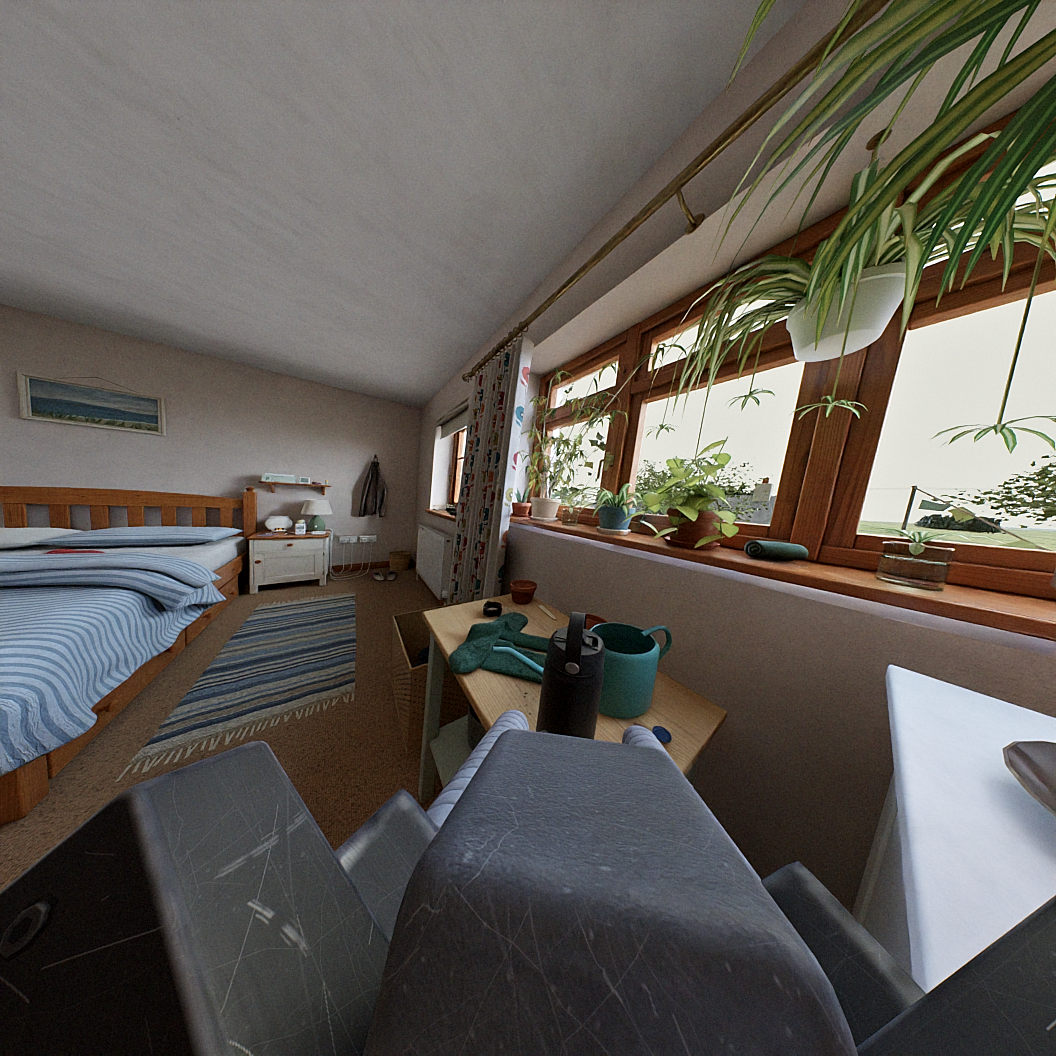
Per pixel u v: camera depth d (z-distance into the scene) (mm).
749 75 515
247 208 857
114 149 723
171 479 1898
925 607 334
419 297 1201
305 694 1053
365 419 2536
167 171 767
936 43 157
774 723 455
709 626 541
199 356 1889
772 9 461
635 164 682
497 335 1389
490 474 1156
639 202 708
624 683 375
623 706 379
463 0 471
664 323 853
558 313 976
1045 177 298
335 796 717
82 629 747
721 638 523
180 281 1199
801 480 580
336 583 2277
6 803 614
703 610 551
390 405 2643
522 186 747
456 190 767
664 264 684
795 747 433
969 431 317
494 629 559
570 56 523
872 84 390
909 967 169
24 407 1531
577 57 524
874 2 331
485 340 1501
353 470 2541
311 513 2227
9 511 1524
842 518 530
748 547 553
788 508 596
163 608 1050
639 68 532
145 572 997
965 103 181
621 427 948
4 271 1208
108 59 565
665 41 499
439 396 2279
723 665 519
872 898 263
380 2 478
